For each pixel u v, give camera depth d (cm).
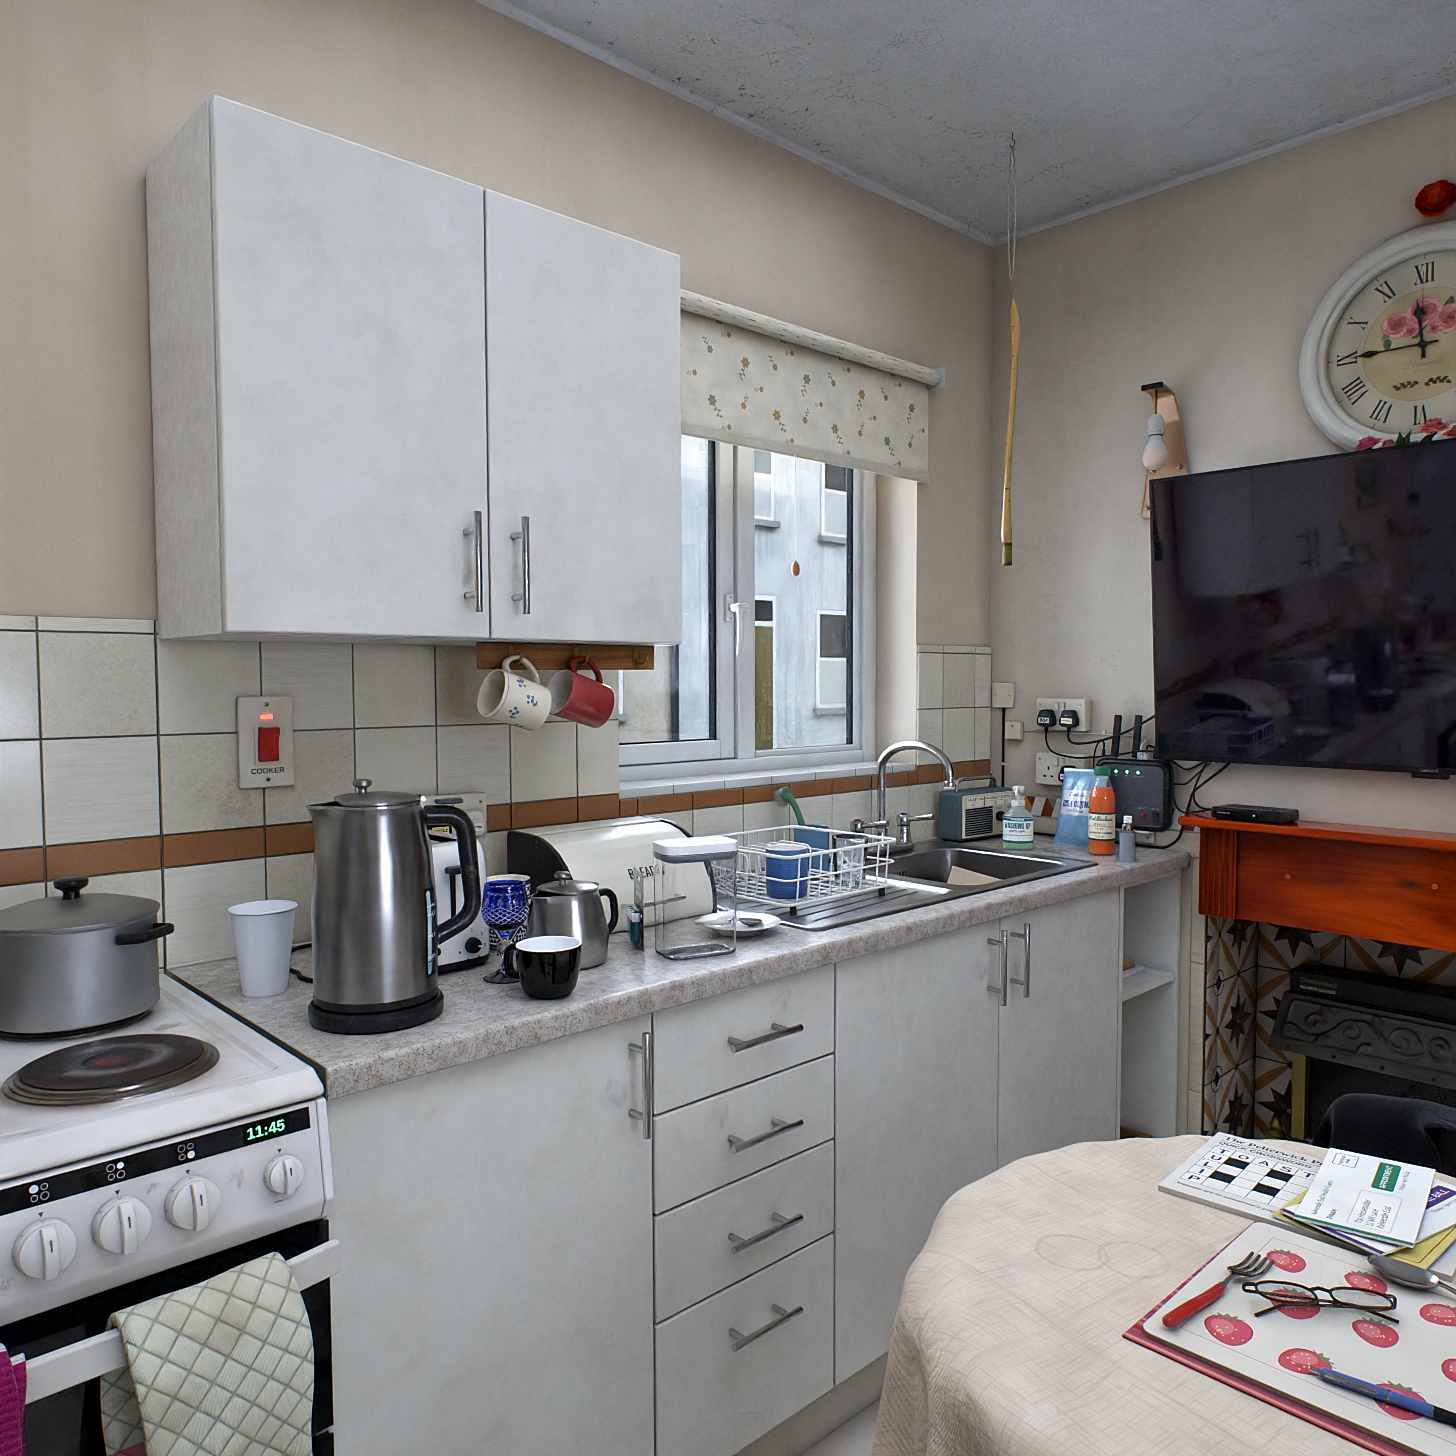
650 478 190.2
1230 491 252.0
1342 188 245.0
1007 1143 225.5
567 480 178.4
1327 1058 263.6
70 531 156.1
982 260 307.2
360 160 152.8
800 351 255.1
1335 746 242.5
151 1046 127.3
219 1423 103.3
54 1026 132.1
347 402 152.7
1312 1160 132.8
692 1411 166.9
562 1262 149.2
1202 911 268.8
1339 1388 90.1
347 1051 129.0
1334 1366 93.0
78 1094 113.6
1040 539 303.3
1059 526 298.9
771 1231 171.8
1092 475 291.3
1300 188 251.3
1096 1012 249.5
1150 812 278.1
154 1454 98.9
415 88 189.5
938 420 295.7
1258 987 295.4
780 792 250.3
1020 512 307.6
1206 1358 94.3
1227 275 263.9
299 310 147.7
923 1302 104.6
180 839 166.8
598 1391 154.3
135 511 161.8
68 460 155.6
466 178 196.8
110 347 158.7
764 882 237.7
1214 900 266.9
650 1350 160.7
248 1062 125.5
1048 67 221.9
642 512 189.3
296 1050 129.3
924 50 215.8
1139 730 281.5
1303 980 275.5
